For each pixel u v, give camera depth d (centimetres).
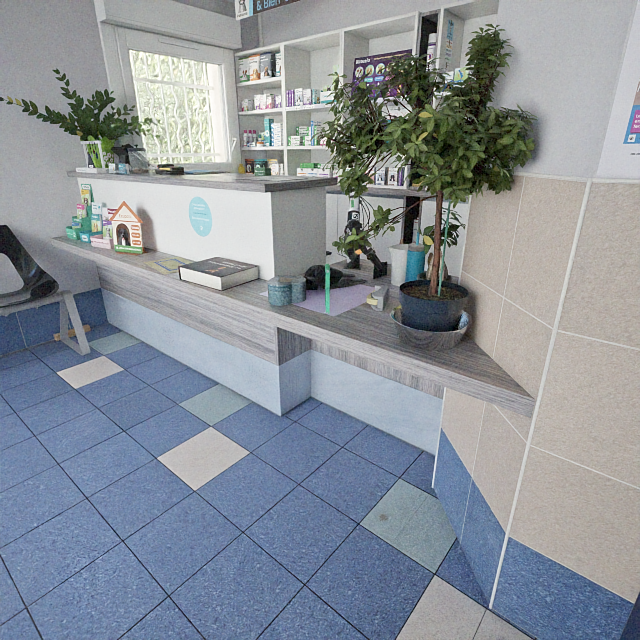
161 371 264.4
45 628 122.2
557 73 88.1
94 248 259.6
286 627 121.9
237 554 144.1
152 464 185.9
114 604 128.5
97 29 284.9
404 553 143.9
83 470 182.7
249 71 366.7
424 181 93.7
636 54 70.5
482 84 107.2
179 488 172.5
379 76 296.6
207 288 182.0
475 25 268.4
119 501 166.3
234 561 141.6
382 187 310.2
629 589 97.2
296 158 371.6
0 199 266.5
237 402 231.1
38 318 299.2
